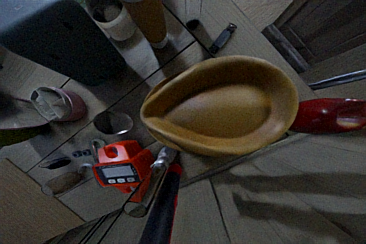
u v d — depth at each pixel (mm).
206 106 73
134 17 109
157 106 82
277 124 75
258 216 394
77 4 87
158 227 84
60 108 193
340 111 89
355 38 473
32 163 265
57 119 185
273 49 144
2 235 366
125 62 167
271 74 65
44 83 207
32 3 76
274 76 66
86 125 218
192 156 199
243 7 739
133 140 190
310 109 102
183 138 77
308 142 578
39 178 275
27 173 277
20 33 78
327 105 94
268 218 373
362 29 448
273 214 376
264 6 722
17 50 83
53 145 241
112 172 164
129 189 191
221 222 444
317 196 357
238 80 77
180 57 163
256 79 72
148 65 172
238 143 80
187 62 163
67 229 303
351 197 314
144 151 192
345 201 313
